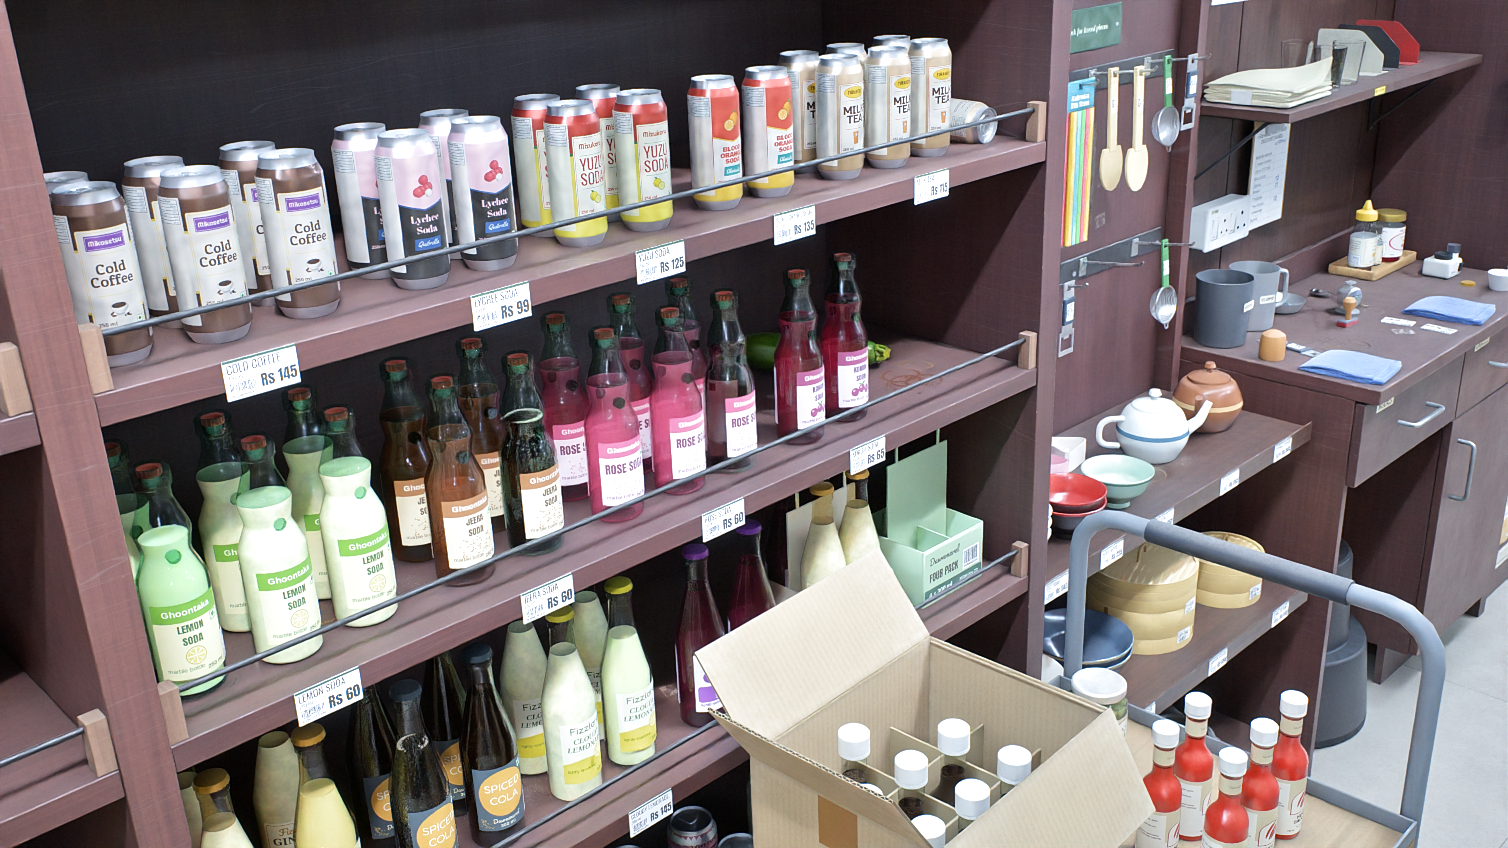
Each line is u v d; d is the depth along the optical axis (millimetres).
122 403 1036
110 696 1082
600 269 1317
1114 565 2562
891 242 1998
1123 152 2584
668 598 1962
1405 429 2789
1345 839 1685
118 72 1344
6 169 943
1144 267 2735
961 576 1953
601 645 1610
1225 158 2894
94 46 1324
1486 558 3364
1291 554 2812
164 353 1106
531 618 1360
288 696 1194
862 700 1521
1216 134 2845
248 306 1133
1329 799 1747
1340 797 1736
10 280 961
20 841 1063
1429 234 3348
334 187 1526
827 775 1240
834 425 1710
